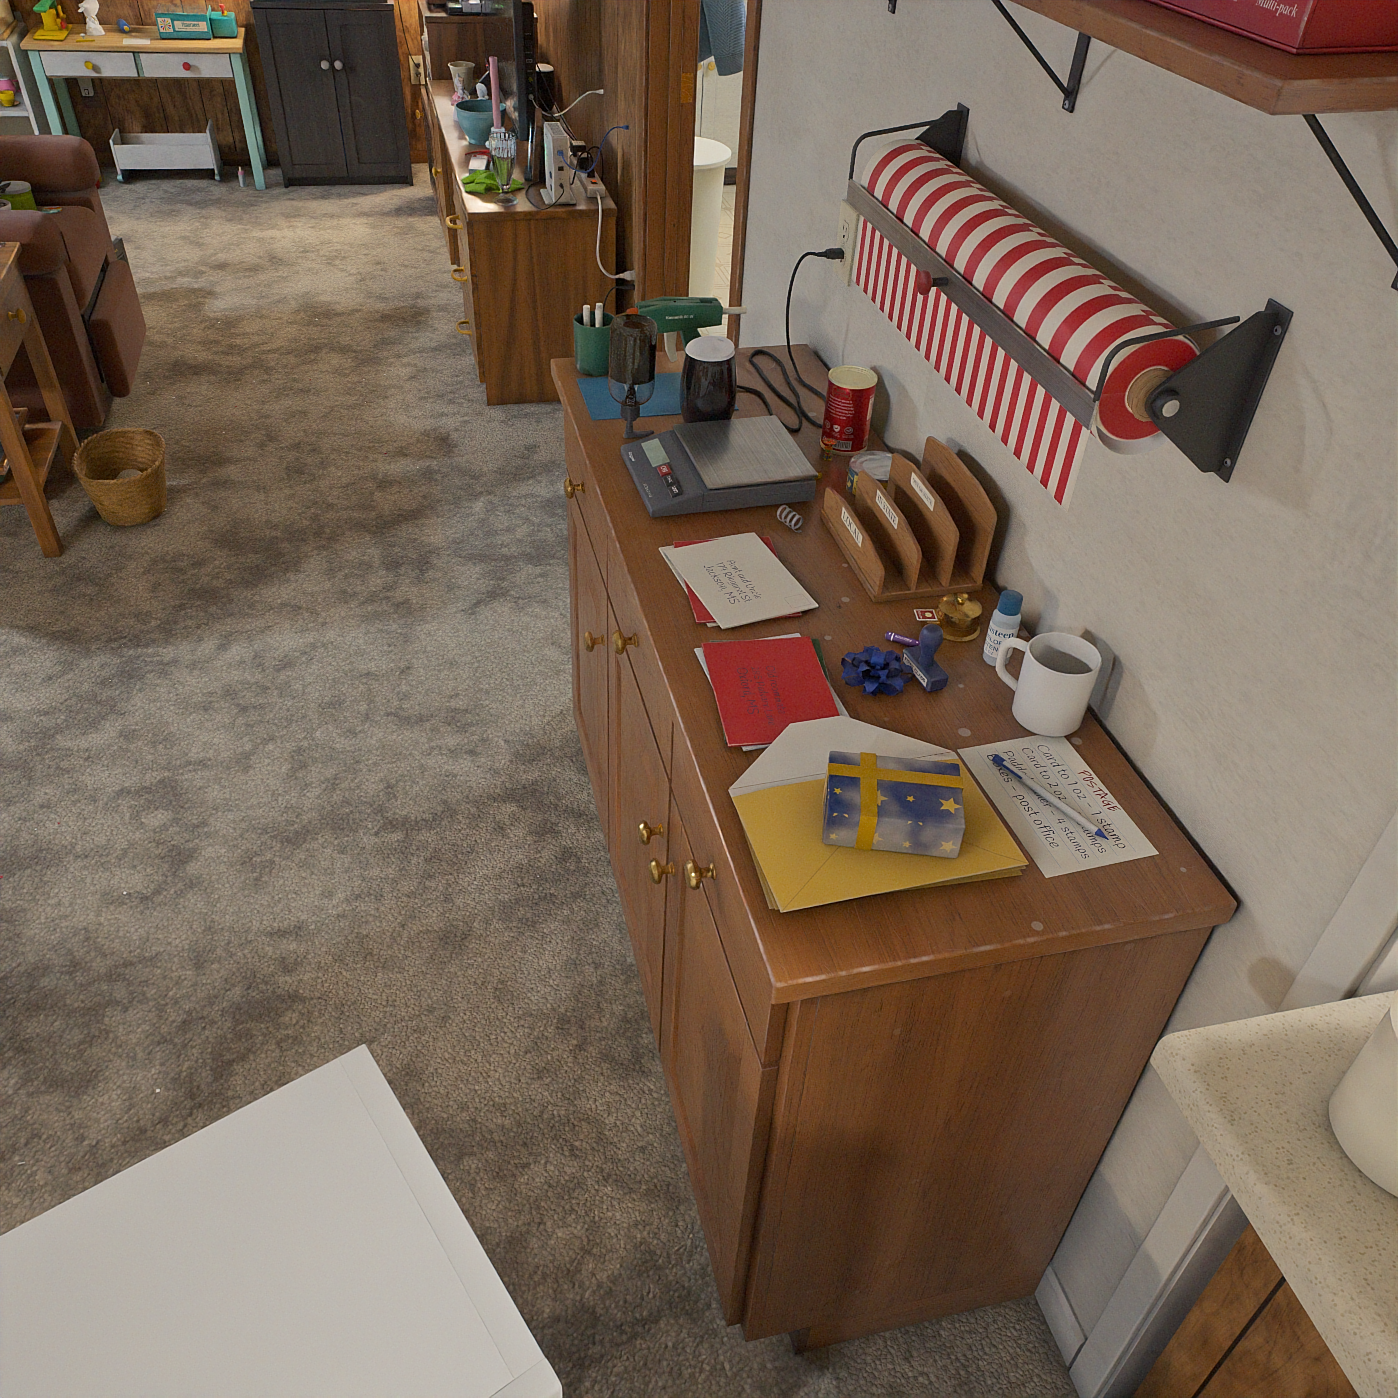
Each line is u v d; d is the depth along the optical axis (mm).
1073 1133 1394
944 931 1089
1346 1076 882
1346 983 1009
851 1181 1334
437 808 2370
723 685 1340
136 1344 881
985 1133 1340
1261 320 1002
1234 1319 1268
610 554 1731
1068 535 1366
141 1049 1927
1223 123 1046
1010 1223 1512
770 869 1118
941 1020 1165
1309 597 1009
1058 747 1295
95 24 4892
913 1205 1412
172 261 4562
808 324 2135
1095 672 1258
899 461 1599
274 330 4123
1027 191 1367
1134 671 1270
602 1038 1974
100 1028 1953
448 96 4328
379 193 5308
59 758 2437
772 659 1382
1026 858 1165
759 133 2278
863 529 1518
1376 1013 976
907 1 1609
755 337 2458
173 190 5191
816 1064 1160
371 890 2199
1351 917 993
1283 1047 946
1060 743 1300
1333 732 1001
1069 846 1179
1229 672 1120
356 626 2828
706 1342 1617
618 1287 1667
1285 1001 1086
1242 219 1036
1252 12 780
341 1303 907
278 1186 975
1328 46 752
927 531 1538
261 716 2563
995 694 1363
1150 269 1165
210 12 5035
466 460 3476
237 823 2316
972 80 1462
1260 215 1015
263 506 3228
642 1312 1643
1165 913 1119
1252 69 718
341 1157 996
